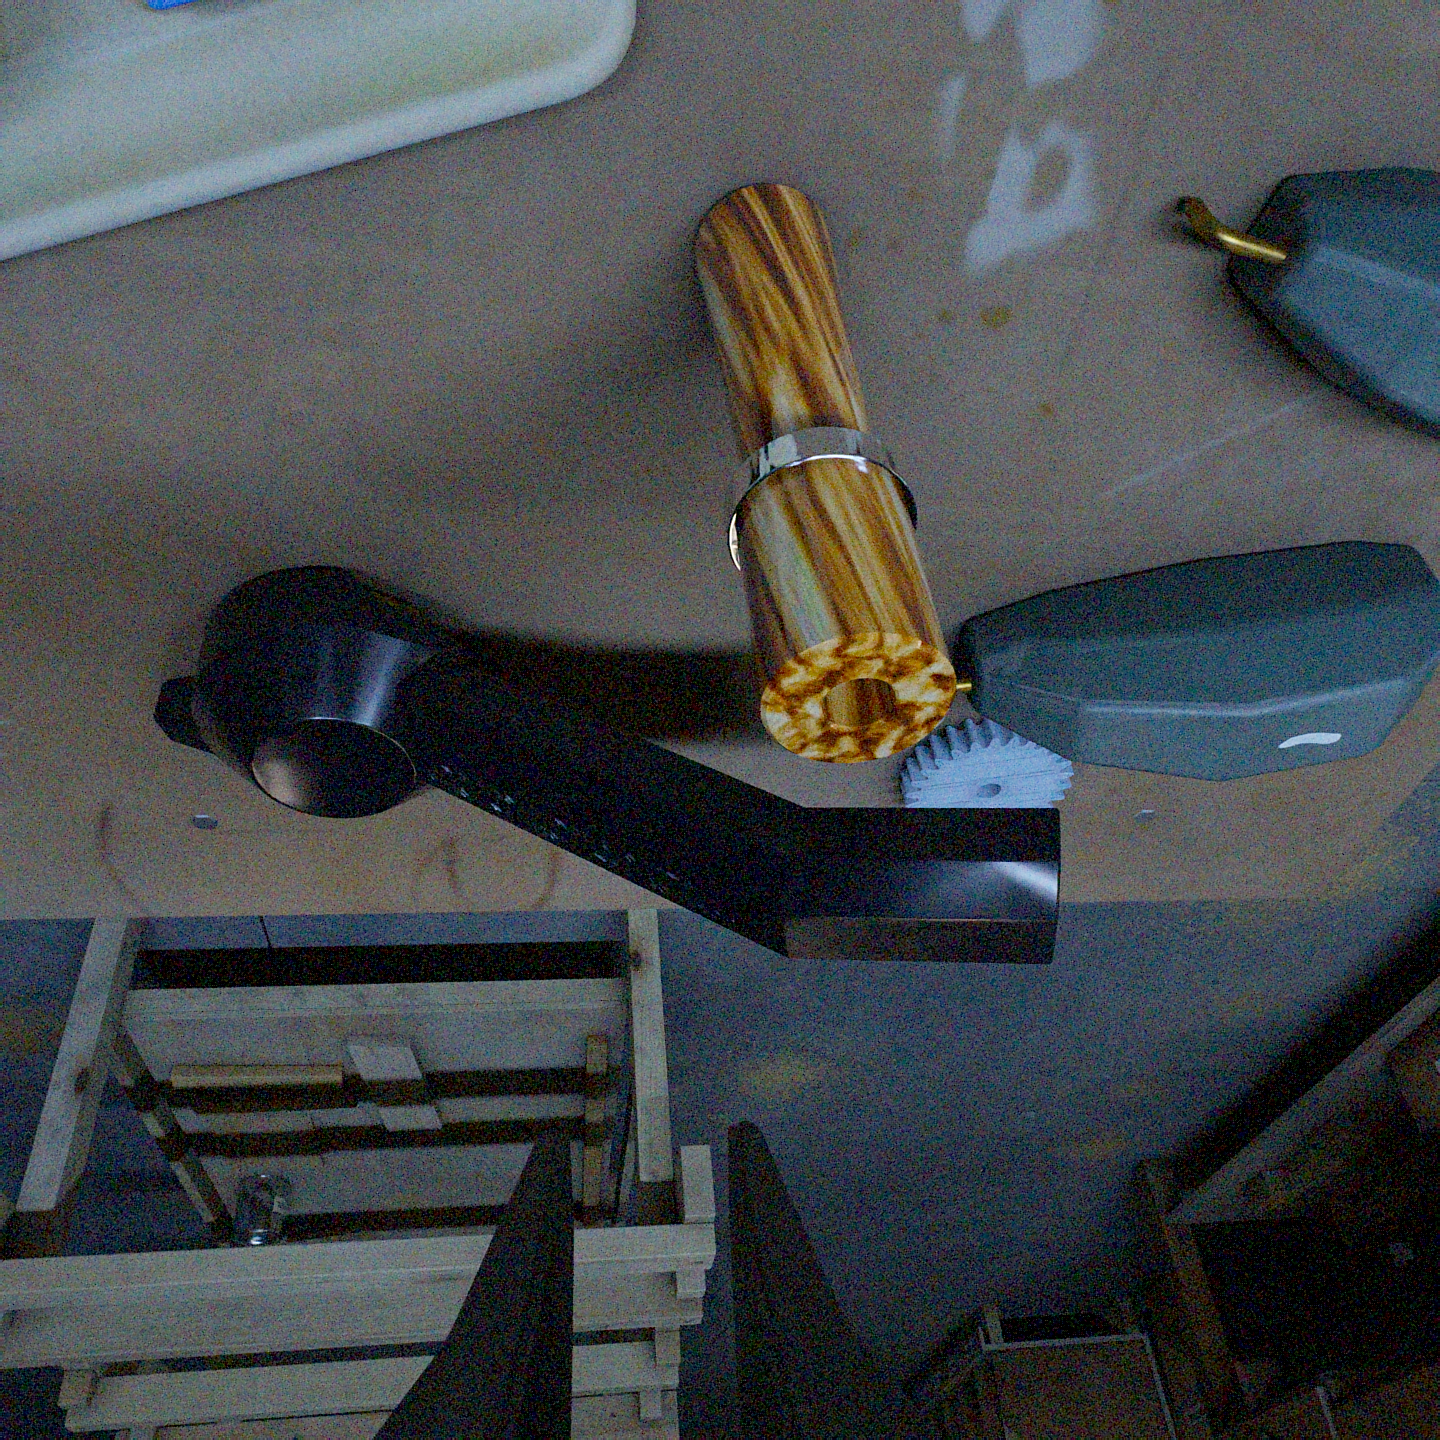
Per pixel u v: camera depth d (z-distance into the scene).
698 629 0.351
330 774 0.329
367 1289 1.586
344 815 0.339
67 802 0.386
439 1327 1.566
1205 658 0.328
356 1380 1.843
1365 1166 2.696
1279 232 0.259
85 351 0.268
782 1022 2.339
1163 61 0.241
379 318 0.268
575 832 0.296
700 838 0.274
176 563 0.316
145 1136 2.484
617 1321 1.595
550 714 0.299
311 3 0.212
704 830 0.273
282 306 0.264
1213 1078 2.742
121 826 0.398
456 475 0.302
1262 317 0.288
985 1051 2.523
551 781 0.292
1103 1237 3.607
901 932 0.266
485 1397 0.089
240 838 0.409
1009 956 0.270
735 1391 4.754
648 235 0.259
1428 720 0.416
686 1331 4.007
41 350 0.267
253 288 0.260
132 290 0.258
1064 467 0.317
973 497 0.322
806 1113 2.691
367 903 0.445
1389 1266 3.315
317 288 0.262
